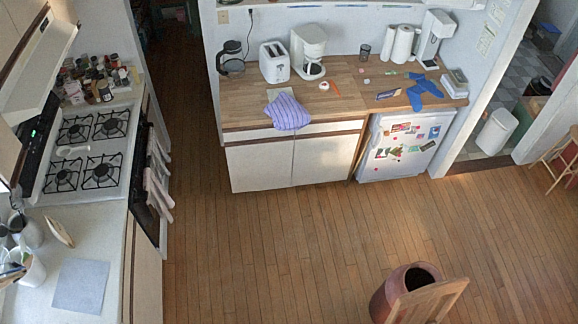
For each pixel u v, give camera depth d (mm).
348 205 2821
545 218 2764
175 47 4092
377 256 2553
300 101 2219
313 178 2743
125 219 1682
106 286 1443
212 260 2493
